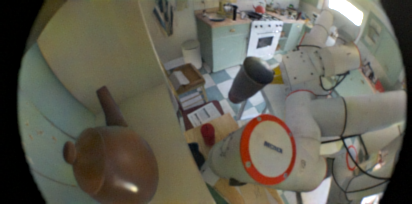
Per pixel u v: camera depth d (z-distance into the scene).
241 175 0.107
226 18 1.434
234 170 0.116
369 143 0.758
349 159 0.213
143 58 0.197
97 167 0.062
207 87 1.909
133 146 0.110
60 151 0.067
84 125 0.162
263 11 1.661
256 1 1.665
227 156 0.129
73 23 0.066
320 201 0.279
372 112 0.068
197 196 0.139
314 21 1.749
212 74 2.071
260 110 1.648
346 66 0.161
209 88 1.896
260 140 0.111
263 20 1.469
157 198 0.133
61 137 0.081
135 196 0.081
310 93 0.188
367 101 0.082
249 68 0.255
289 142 0.119
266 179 0.091
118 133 0.108
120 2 0.101
